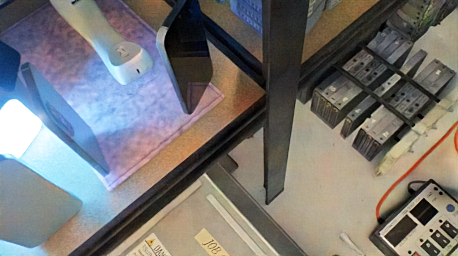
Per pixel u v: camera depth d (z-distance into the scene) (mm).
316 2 489
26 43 554
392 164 907
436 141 947
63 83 519
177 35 372
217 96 493
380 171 905
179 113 486
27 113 464
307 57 515
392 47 951
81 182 458
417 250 784
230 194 741
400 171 920
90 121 490
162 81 510
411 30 998
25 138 475
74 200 422
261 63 514
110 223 433
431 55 1057
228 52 526
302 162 947
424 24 1017
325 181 922
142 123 483
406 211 819
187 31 389
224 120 482
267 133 560
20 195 351
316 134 978
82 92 510
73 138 365
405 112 879
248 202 751
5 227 364
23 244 402
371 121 867
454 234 784
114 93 506
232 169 940
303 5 368
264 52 455
